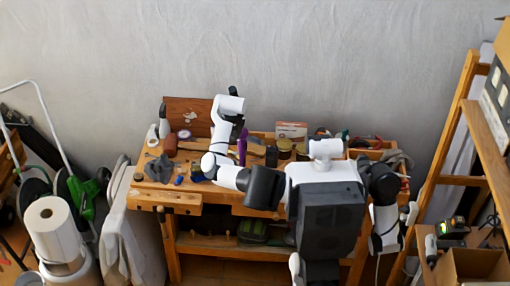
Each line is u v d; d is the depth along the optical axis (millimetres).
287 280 2998
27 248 2923
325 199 1597
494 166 1465
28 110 2808
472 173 2529
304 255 1725
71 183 2609
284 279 3003
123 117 2785
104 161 3033
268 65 2487
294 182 1687
